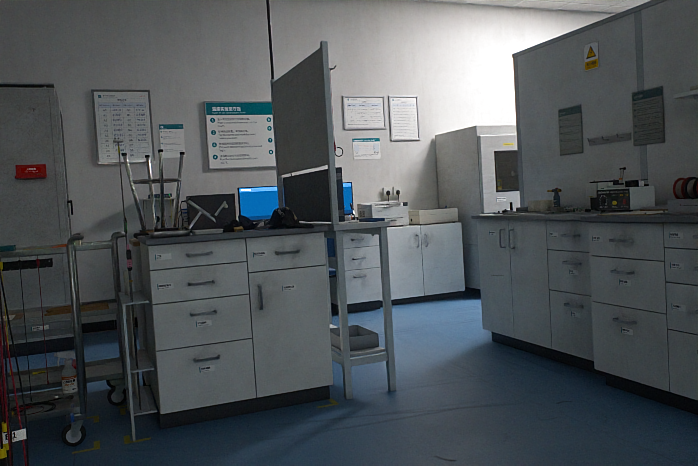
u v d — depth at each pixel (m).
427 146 6.711
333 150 3.174
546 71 4.431
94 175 5.520
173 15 5.737
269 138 6.068
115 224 5.591
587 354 3.372
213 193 5.899
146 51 5.658
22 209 4.722
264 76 6.054
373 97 6.466
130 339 3.155
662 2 3.513
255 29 6.014
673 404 2.846
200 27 5.826
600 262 3.097
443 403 3.089
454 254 6.166
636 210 3.434
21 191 4.718
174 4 5.738
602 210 3.541
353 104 6.388
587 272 3.327
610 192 3.457
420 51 6.659
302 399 3.214
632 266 2.914
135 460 2.612
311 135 3.409
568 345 3.504
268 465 2.481
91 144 5.507
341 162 6.359
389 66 6.532
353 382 3.537
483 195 5.974
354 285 5.663
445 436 2.667
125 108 5.587
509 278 3.961
